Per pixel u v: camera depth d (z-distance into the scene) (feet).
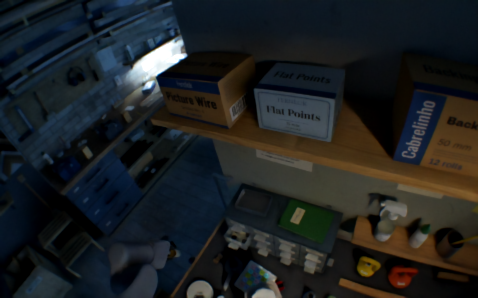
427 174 1.143
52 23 5.612
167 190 8.610
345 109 1.723
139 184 8.584
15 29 4.182
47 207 6.709
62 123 6.789
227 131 1.767
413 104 1.004
